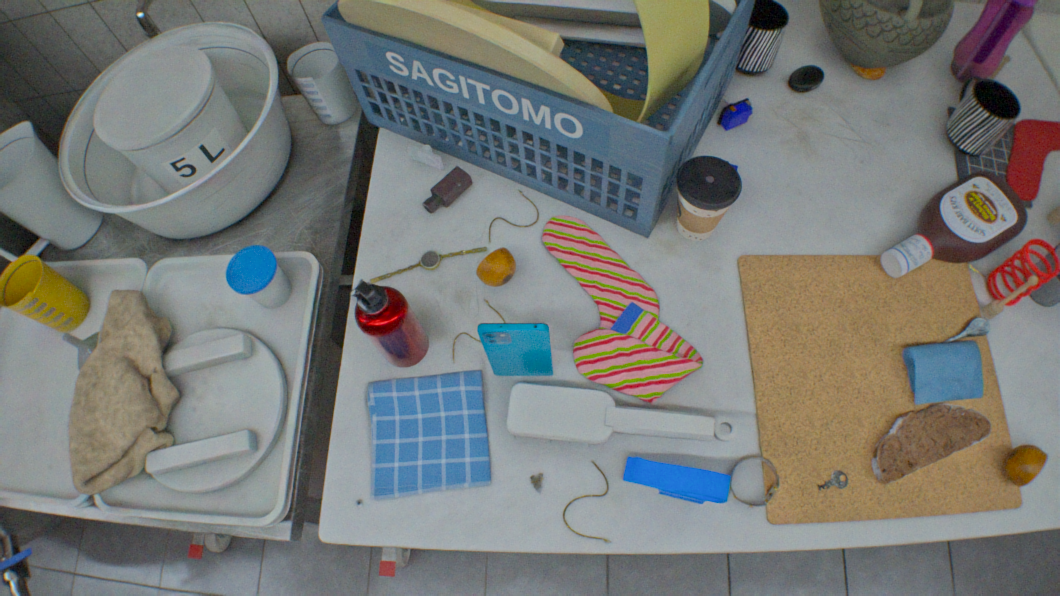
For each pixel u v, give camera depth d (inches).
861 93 36.05
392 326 26.70
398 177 36.17
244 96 42.71
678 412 26.96
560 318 31.47
